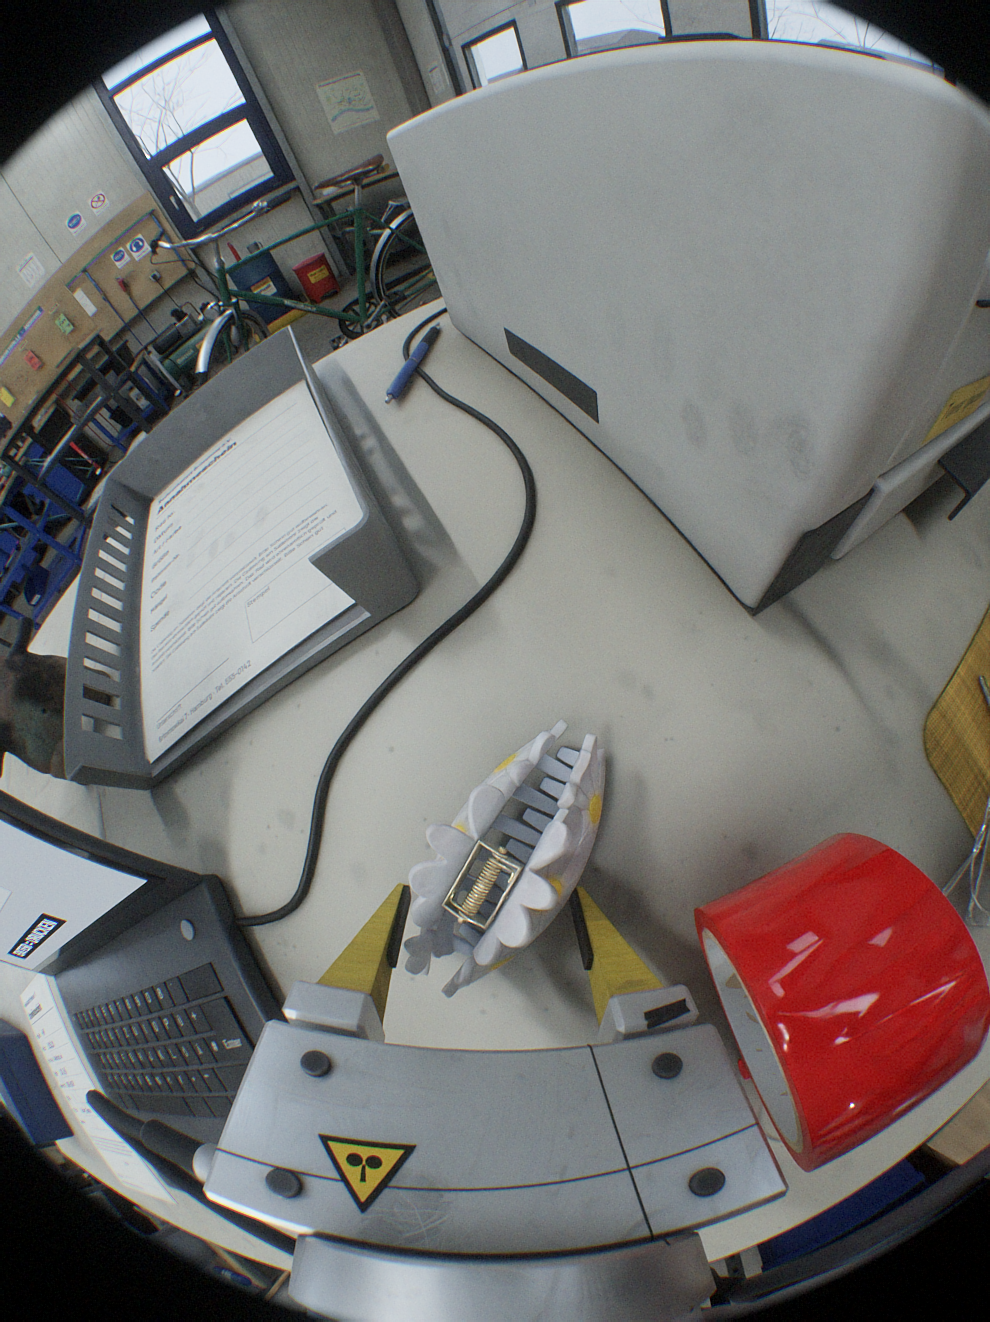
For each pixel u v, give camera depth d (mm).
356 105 1276
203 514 274
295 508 245
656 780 157
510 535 213
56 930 108
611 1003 76
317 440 272
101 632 212
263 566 231
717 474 134
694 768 156
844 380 65
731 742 157
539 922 115
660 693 170
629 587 190
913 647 152
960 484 117
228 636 216
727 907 91
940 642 149
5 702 136
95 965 134
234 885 166
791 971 60
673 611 182
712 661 171
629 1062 54
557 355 184
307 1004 65
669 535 197
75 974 130
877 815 131
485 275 187
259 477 272
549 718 175
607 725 169
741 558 149
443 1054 56
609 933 105
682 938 131
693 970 125
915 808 126
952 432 116
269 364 299
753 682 164
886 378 57
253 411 327
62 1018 122
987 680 133
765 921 76
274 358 298
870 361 56
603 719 170
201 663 214
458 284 228
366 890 158
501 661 188
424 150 122
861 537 149
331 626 207
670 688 170
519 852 148
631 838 151
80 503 2349
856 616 164
